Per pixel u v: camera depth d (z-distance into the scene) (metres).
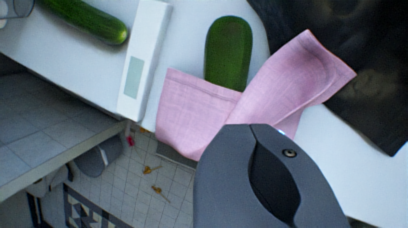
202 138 0.244
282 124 0.190
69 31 0.308
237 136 0.134
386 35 0.188
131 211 1.612
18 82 1.271
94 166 1.373
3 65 1.244
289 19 0.187
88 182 1.667
